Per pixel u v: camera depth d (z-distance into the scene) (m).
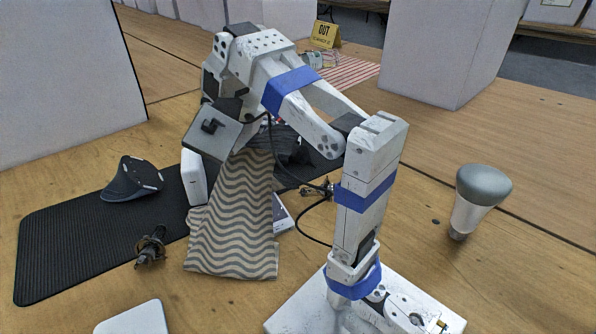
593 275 0.424
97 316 0.380
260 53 0.247
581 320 0.373
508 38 0.907
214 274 0.414
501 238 0.477
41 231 0.487
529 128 0.756
